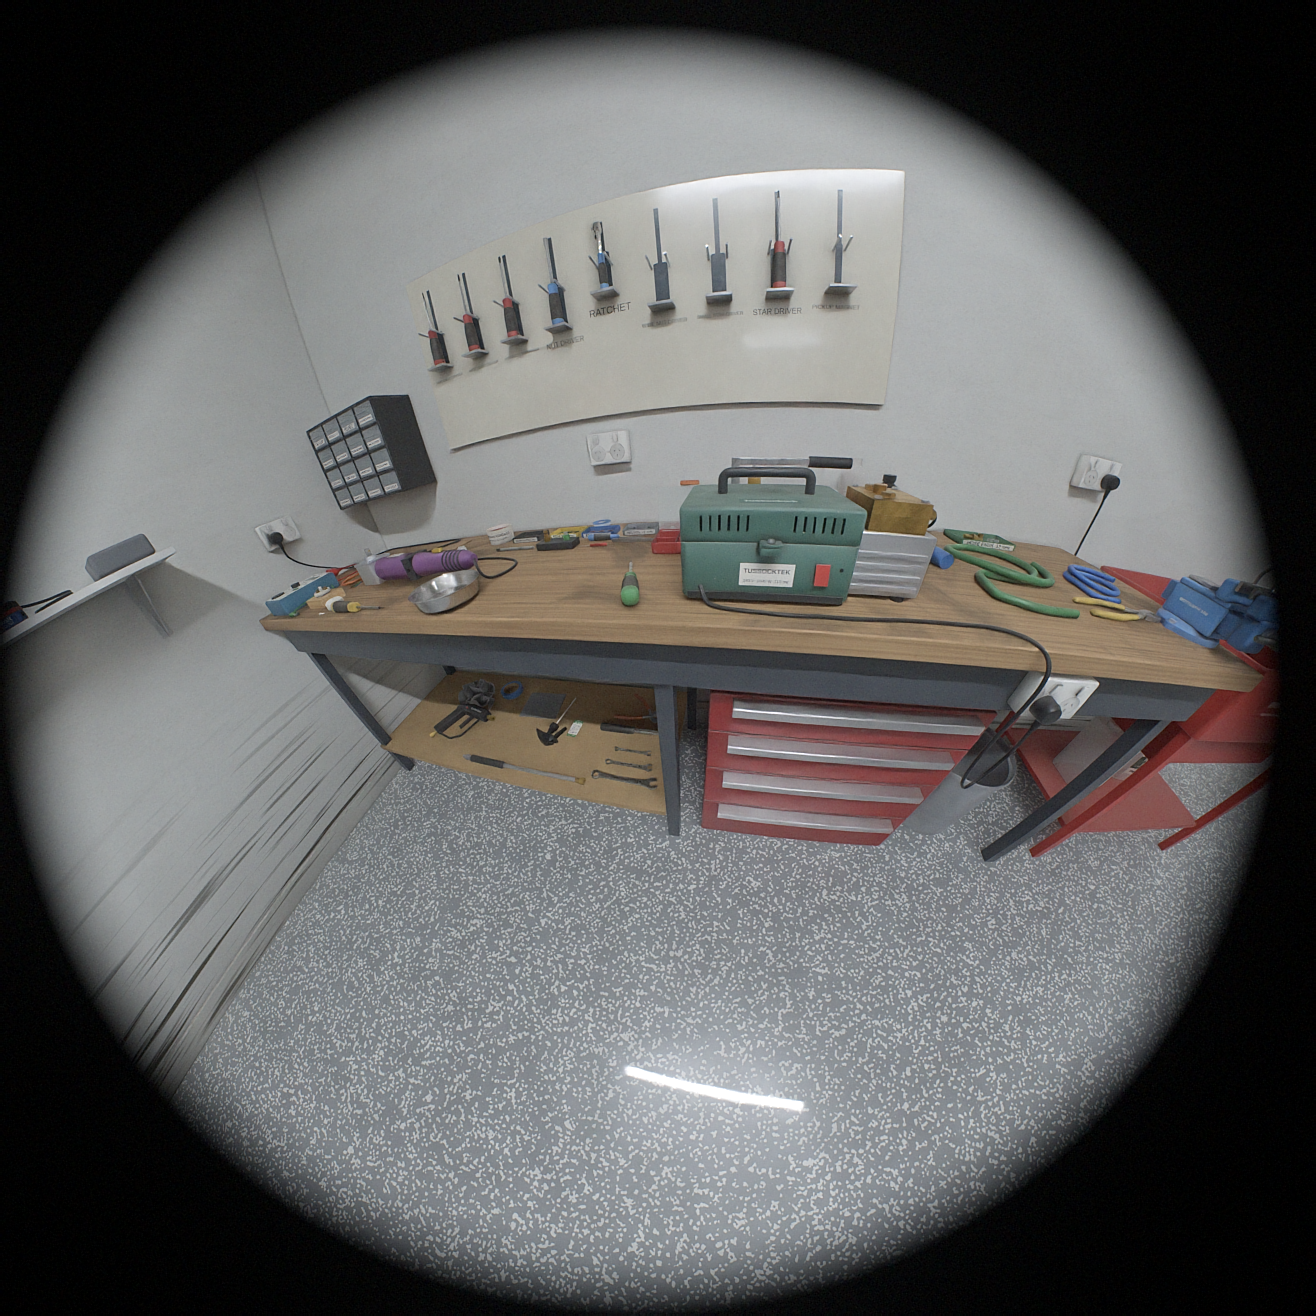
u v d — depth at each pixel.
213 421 0.569
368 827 1.151
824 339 0.563
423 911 0.899
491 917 0.890
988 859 0.793
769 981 0.702
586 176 0.433
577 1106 0.517
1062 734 0.919
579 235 0.513
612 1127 0.481
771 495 0.454
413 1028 0.633
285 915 0.826
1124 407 0.399
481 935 0.846
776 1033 0.605
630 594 0.495
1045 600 0.430
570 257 0.548
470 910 0.907
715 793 0.889
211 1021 0.510
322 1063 0.524
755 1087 0.521
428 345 0.717
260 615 0.810
